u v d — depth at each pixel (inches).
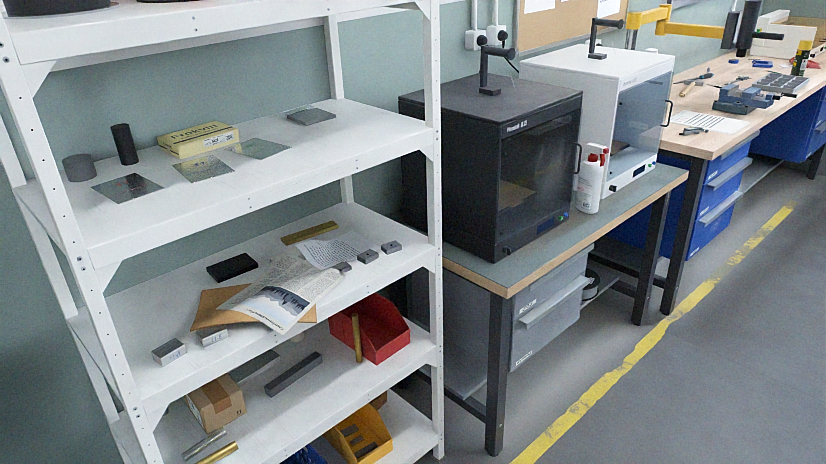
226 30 40.83
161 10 39.03
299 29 64.43
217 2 41.88
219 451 58.21
